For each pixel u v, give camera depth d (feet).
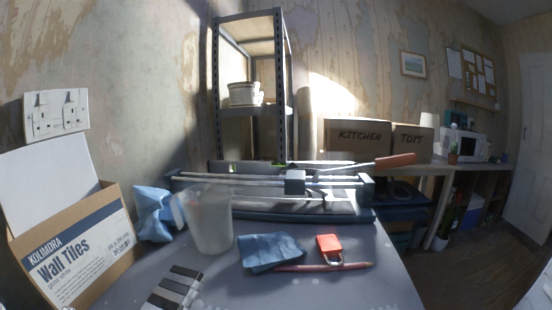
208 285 0.735
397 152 3.075
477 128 3.620
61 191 0.518
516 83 2.071
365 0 3.447
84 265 0.456
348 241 1.032
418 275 2.668
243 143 4.432
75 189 0.611
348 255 0.910
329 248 0.921
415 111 4.116
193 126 2.294
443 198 2.961
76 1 0.389
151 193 1.025
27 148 0.328
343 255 0.917
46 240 0.294
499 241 2.207
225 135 3.362
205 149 2.644
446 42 3.167
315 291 0.699
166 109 1.731
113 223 0.699
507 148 3.198
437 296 1.948
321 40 4.111
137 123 1.344
